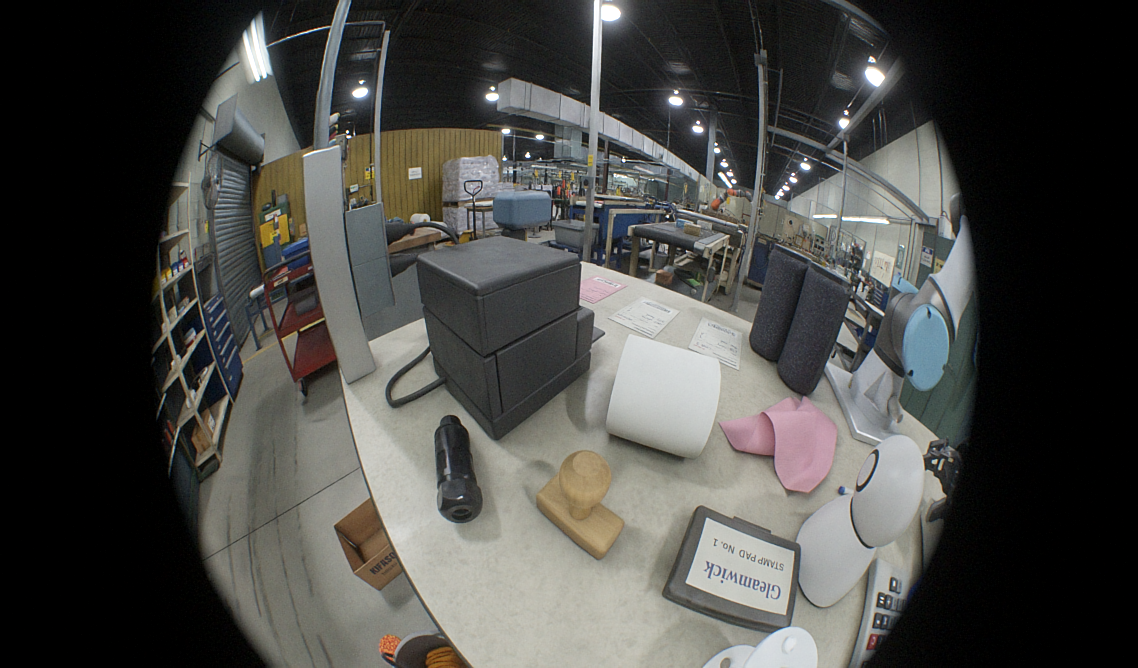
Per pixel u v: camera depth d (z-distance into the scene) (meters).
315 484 0.829
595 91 1.878
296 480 0.784
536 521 0.168
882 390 0.172
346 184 3.946
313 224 0.173
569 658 0.087
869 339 1.329
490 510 0.171
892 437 0.060
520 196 0.367
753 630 0.077
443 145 5.517
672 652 0.083
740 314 2.970
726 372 0.327
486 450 0.217
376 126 1.833
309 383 1.430
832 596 0.053
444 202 5.891
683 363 0.193
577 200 3.465
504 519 0.166
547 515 0.163
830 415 0.235
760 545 0.118
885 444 0.064
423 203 5.748
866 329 1.305
